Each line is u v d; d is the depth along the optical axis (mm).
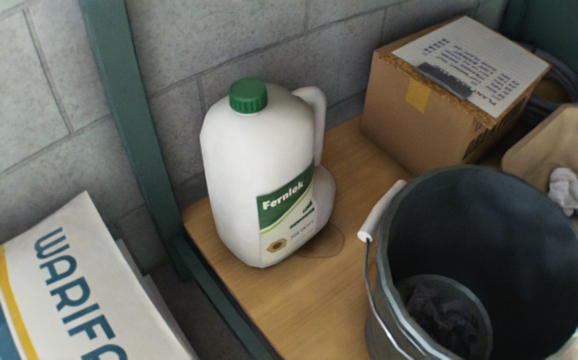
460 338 566
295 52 696
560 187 751
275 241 586
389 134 783
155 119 594
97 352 367
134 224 705
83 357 357
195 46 557
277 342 571
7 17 349
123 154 594
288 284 633
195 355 658
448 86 615
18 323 357
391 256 533
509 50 737
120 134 524
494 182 483
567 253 425
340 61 790
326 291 627
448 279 631
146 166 558
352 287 632
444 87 631
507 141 861
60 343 359
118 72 436
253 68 658
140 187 605
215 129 481
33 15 371
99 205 621
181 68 566
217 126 479
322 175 654
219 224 620
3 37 359
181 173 706
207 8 527
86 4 357
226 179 501
